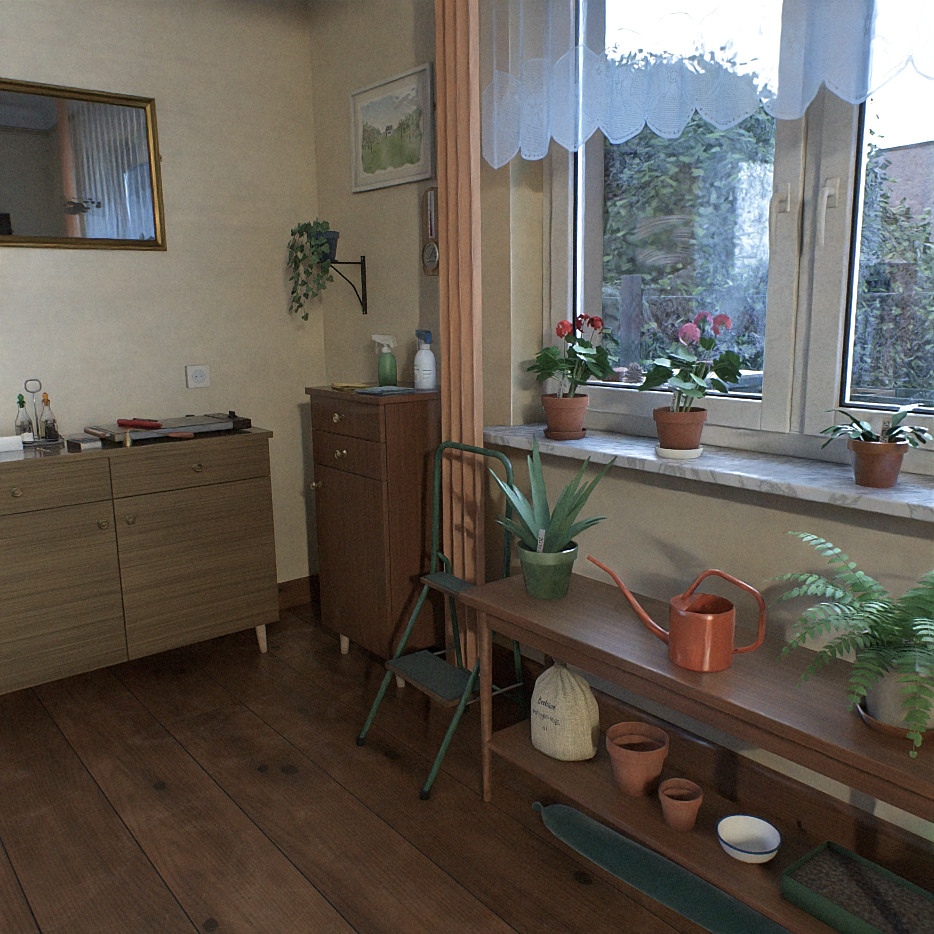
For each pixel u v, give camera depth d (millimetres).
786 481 1798
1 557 2460
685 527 2198
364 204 3163
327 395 2788
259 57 3193
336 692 2782
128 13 2887
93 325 2954
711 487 2119
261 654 3097
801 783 2023
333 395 2757
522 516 2032
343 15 3109
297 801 2173
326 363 3540
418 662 2429
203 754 2409
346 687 2817
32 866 1935
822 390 1976
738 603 2101
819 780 1989
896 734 1342
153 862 1942
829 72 1622
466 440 2558
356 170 3157
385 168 3009
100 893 1842
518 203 2570
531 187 2594
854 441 1727
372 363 3263
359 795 2195
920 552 1739
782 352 2042
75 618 2615
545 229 2632
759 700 1481
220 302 3229
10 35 2680
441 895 1818
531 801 2156
